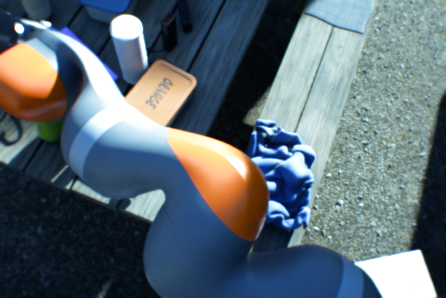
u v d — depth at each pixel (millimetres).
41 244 1680
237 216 522
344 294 542
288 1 2280
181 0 1228
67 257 1668
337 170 1905
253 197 532
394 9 2316
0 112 1087
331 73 1597
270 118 1500
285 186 1328
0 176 1777
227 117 1970
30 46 688
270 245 1320
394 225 1822
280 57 2129
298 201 1328
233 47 1224
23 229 1698
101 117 611
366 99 2068
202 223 520
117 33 960
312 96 1550
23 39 873
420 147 1984
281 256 588
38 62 673
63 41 692
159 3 1268
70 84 708
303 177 1320
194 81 1088
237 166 540
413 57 2193
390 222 1826
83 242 1695
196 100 1145
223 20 1260
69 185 1025
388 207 1853
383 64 2161
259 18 1276
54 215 1729
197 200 527
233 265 546
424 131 2021
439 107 2082
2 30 812
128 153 578
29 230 1698
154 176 570
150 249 549
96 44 1192
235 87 2038
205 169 539
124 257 1684
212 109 1137
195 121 1119
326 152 1463
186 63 1190
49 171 1034
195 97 1148
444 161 1964
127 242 1708
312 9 1714
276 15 2235
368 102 2062
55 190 1771
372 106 2054
